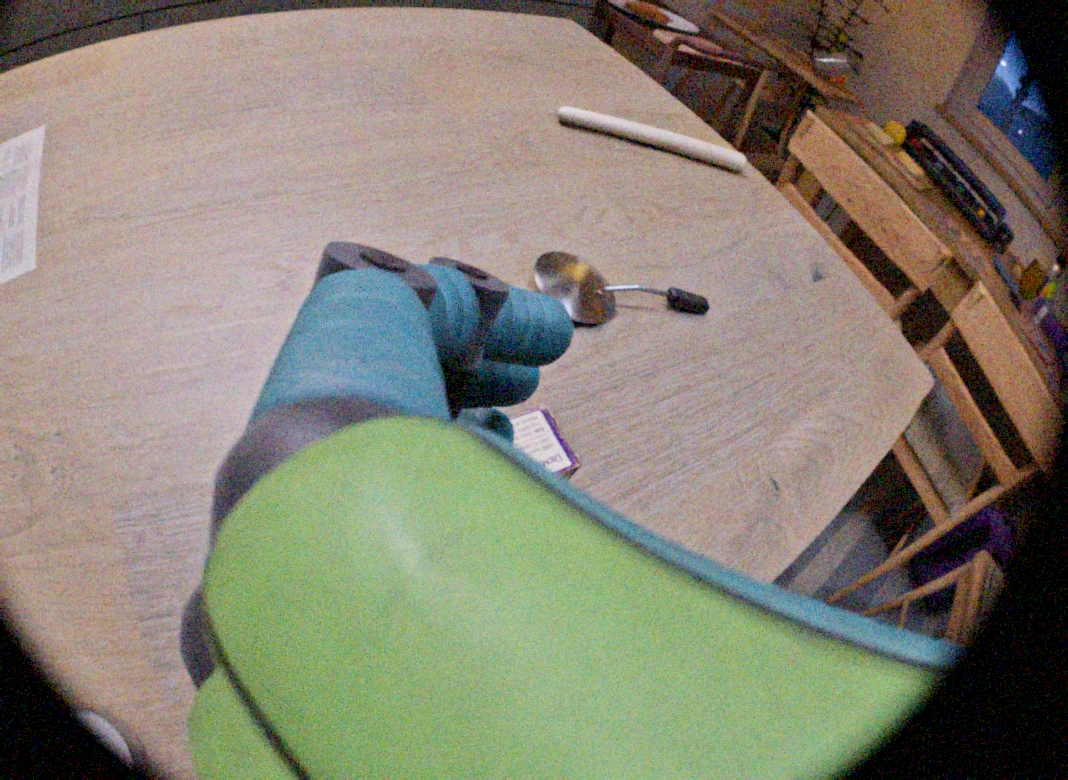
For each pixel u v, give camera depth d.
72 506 0.169
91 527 0.167
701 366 0.327
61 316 0.229
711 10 1.576
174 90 0.401
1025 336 0.716
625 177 0.460
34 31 0.539
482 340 0.077
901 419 0.346
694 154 0.519
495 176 0.409
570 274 0.337
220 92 0.411
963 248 0.867
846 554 1.107
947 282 0.921
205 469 0.207
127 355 0.230
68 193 0.288
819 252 0.482
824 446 0.306
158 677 0.137
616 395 0.295
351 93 0.450
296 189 0.345
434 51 0.555
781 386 0.334
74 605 0.140
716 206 0.474
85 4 0.577
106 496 0.180
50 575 0.143
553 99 0.535
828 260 0.477
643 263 0.382
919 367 0.405
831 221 2.063
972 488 0.767
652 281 0.371
